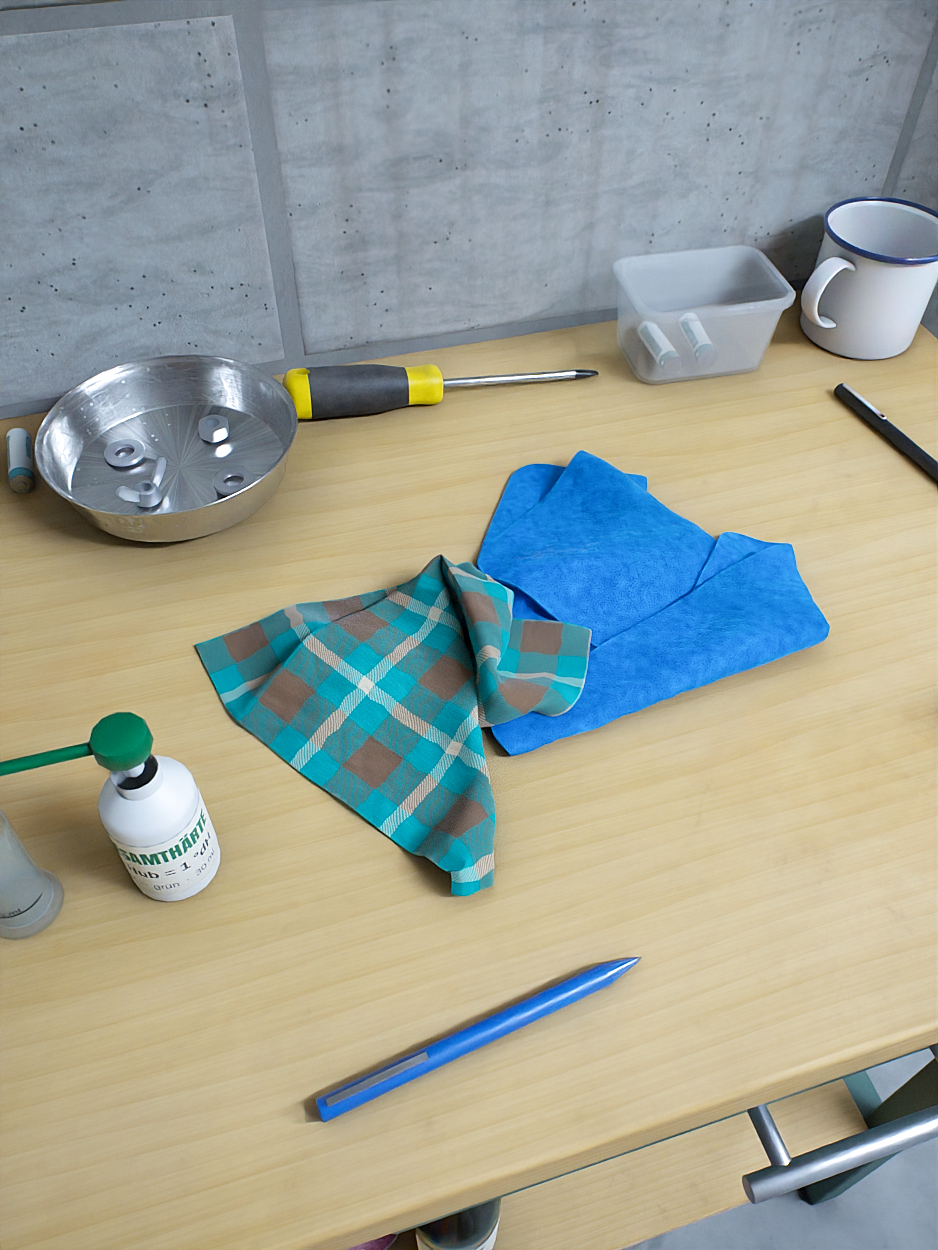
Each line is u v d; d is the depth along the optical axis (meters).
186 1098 0.371
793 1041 0.388
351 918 0.419
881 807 0.459
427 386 0.639
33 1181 0.352
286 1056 0.382
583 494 0.584
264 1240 0.342
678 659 0.495
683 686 0.489
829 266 0.645
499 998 0.398
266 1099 0.372
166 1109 0.369
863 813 0.457
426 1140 0.363
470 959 0.408
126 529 0.540
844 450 0.632
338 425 0.641
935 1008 0.398
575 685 0.493
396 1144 0.362
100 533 0.571
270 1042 0.385
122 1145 0.361
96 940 0.411
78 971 0.403
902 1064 1.246
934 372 0.690
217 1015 0.392
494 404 0.658
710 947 0.413
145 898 0.424
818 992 0.401
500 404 0.658
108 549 0.563
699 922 0.420
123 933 0.413
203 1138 0.362
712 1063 0.382
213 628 0.525
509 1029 0.383
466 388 0.670
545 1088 0.376
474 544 0.570
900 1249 1.114
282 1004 0.395
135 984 0.399
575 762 0.473
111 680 0.501
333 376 0.624
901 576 0.558
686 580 0.540
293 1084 0.375
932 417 0.656
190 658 0.511
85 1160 0.357
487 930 0.417
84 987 0.398
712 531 0.580
